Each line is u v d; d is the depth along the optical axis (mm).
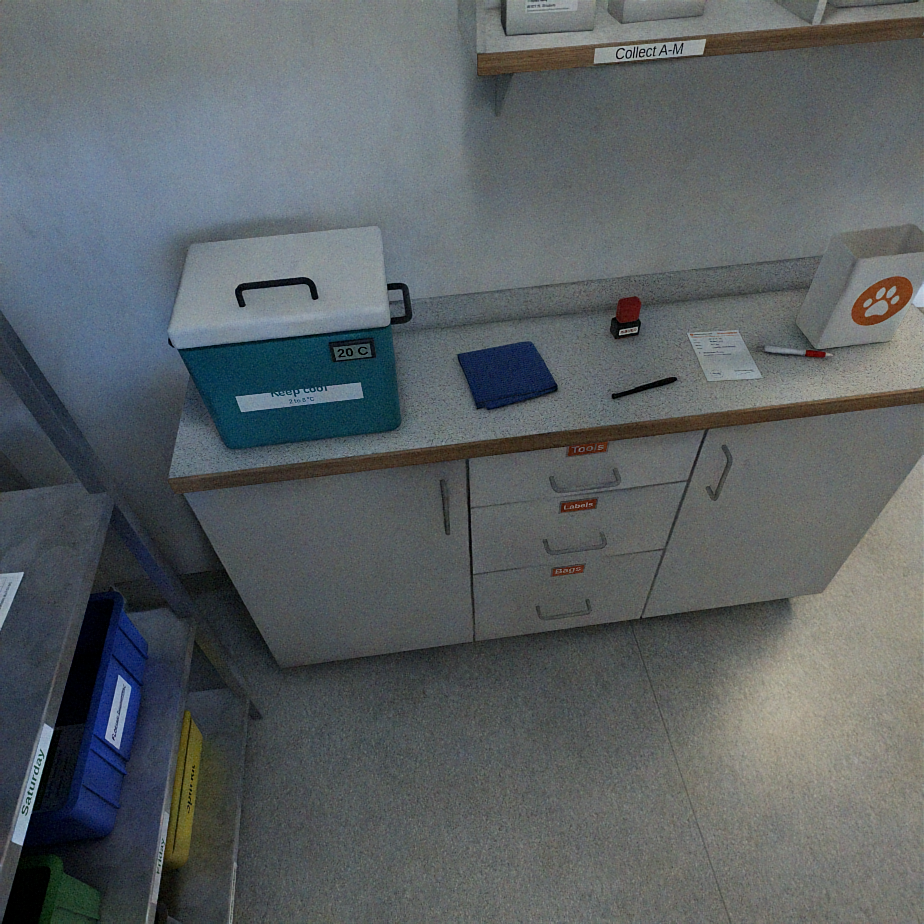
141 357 1372
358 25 988
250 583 1444
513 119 1118
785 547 1634
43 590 936
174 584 1275
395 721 1758
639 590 1698
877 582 1981
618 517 1442
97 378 1397
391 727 1748
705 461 1336
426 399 1255
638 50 879
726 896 1478
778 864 1515
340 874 1531
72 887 953
